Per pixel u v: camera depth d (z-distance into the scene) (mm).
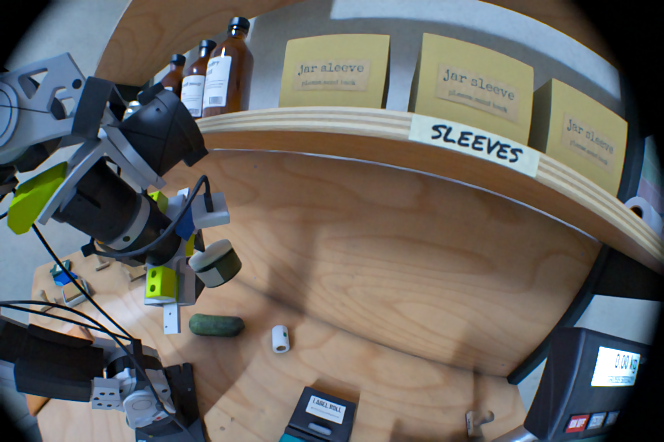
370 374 355
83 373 83
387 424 247
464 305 314
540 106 71
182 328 384
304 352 396
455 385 311
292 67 131
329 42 113
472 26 156
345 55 114
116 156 77
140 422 125
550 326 219
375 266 377
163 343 329
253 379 314
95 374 95
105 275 452
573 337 60
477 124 94
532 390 283
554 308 211
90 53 258
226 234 557
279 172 403
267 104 396
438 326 354
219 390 275
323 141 157
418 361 387
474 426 196
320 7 252
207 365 317
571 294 183
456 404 265
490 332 299
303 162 371
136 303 403
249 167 434
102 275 447
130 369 131
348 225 374
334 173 351
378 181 321
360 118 99
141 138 88
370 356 401
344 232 383
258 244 506
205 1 181
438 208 289
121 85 451
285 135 147
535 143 86
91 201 72
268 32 320
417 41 220
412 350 403
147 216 127
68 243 474
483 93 83
